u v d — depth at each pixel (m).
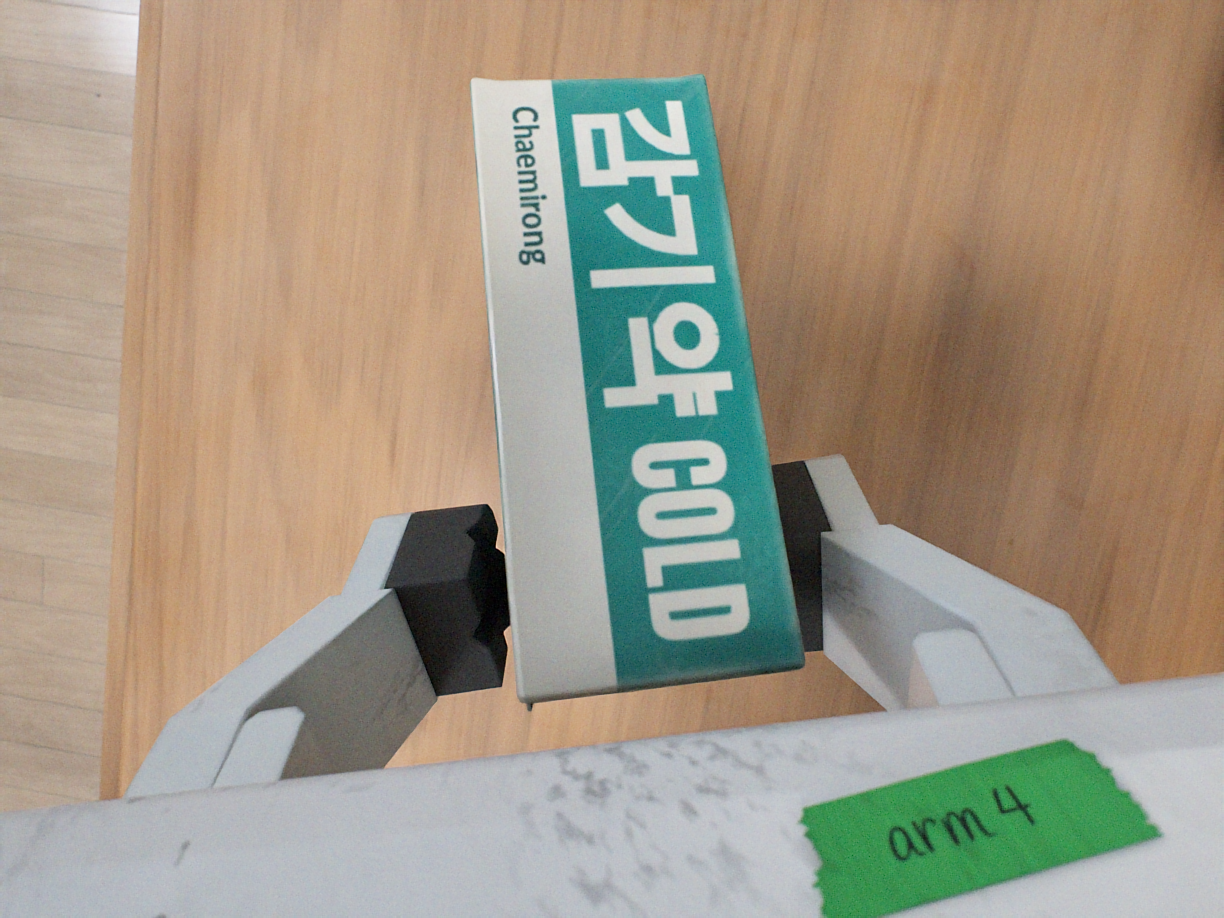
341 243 0.304
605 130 0.079
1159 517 0.298
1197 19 0.272
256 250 0.306
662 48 0.285
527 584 0.066
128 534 0.354
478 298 0.303
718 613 0.067
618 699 0.324
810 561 0.086
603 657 0.065
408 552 0.092
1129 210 0.282
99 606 1.136
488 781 0.053
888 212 0.288
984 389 0.295
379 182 0.299
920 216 0.288
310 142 0.299
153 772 0.067
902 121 0.283
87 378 1.085
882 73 0.281
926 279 0.291
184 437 0.320
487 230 0.074
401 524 0.097
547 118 0.079
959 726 0.051
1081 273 0.287
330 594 0.326
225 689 0.075
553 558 0.067
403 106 0.294
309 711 0.078
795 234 0.292
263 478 0.320
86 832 0.054
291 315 0.309
